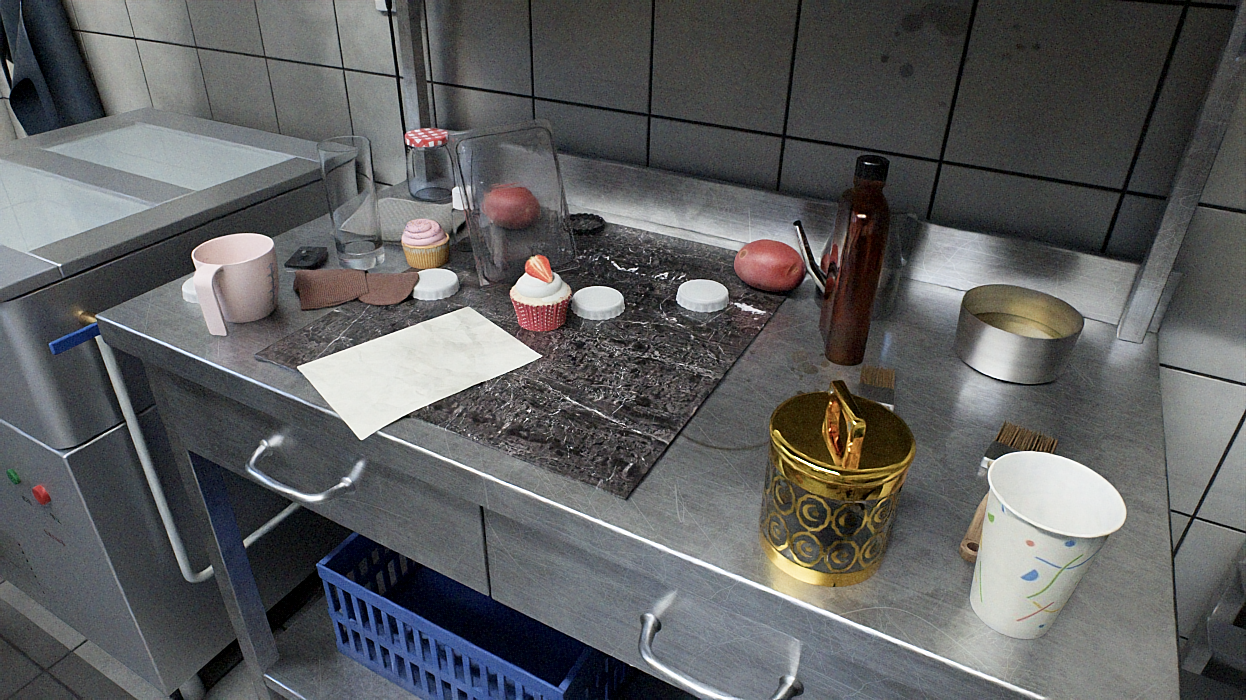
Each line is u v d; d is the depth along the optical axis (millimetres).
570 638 1315
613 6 1093
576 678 1039
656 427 747
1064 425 760
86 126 1534
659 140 1150
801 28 984
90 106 1756
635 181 1169
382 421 754
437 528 801
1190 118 828
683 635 685
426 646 1298
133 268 1086
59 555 1278
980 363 830
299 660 1281
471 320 918
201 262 912
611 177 1187
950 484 686
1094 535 478
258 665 1245
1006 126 920
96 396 1085
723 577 600
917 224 995
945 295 992
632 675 1264
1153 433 750
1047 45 864
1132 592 582
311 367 829
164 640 1291
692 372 829
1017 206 952
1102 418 770
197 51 1561
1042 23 857
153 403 1168
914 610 568
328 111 1454
